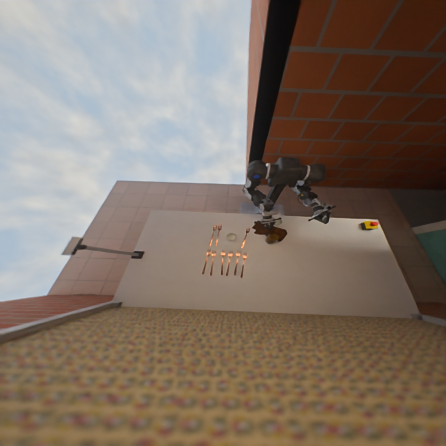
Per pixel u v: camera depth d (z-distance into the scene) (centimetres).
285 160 69.1
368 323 65.3
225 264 86.7
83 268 155.3
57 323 50.6
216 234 96.1
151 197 203.5
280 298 78.6
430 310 118.3
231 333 49.4
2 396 23.4
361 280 84.2
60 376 27.9
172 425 20.2
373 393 27.1
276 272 85.2
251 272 84.9
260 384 28.1
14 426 19.3
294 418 21.9
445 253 157.8
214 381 28.3
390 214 199.6
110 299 129.8
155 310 70.8
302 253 91.2
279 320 64.2
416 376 32.2
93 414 21.2
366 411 23.5
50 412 21.2
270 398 25.1
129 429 19.5
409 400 25.9
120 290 78.6
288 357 37.2
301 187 92.0
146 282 80.8
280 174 69.8
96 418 20.7
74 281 148.9
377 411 23.6
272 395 25.7
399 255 171.2
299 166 67.3
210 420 21.1
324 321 65.5
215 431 19.7
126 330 48.3
